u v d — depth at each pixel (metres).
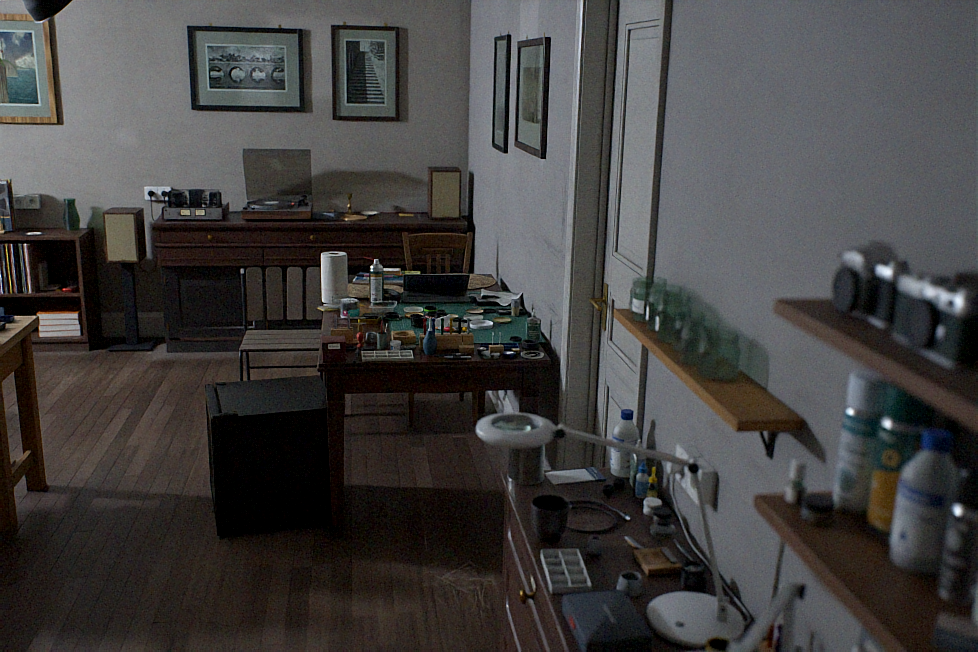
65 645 3.059
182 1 6.030
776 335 1.805
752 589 1.930
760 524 1.888
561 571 2.076
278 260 6.063
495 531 3.883
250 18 6.109
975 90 1.221
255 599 3.348
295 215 6.010
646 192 2.963
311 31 6.178
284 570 3.545
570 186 3.417
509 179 4.832
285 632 3.157
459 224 6.126
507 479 2.557
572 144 3.378
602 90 3.301
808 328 1.253
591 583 2.045
